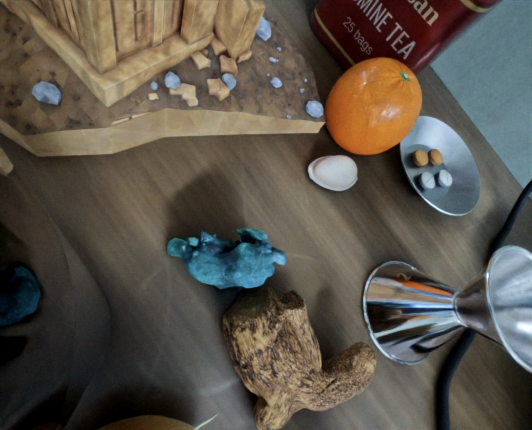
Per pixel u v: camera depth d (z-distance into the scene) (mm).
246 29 154
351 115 186
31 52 129
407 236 222
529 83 263
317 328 172
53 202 140
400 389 180
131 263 145
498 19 256
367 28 218
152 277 147
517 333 146
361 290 191
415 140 252
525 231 283
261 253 126
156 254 151
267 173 191
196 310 150
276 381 127
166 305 145
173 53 144
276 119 186
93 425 122
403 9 196
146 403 131
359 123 185
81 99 133
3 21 130
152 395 132
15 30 129
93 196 148
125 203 153
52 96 125
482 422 196
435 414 184
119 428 97
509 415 207
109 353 131
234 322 133
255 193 183
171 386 136
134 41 129
